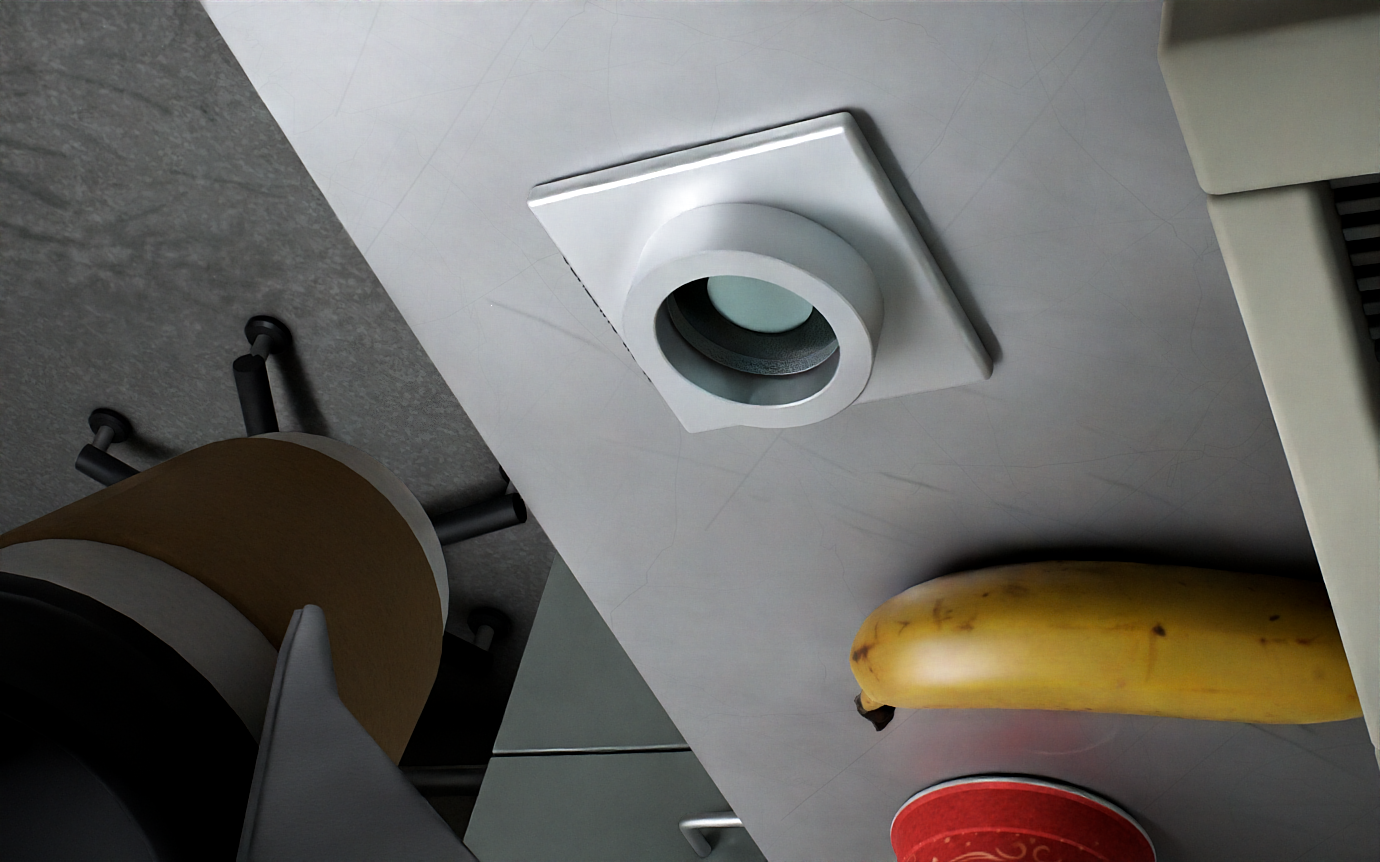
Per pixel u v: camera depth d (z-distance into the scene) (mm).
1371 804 617
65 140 1856
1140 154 469
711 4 466
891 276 502
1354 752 601
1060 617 542
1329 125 344
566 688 1492
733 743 662
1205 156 355
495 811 1438
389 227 536
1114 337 509
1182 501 543
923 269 498
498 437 583
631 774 1417
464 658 2155
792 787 673
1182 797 633
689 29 472
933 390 534
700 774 1396
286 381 2017
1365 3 332
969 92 468
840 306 490
